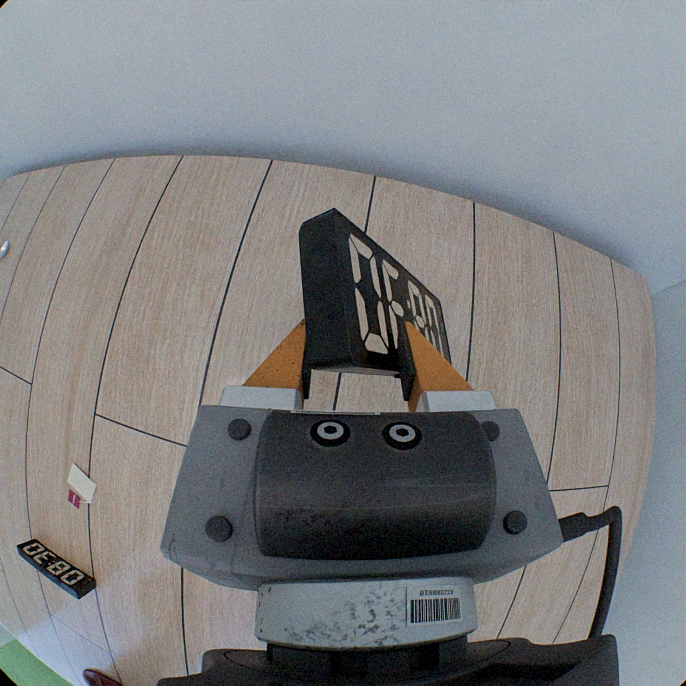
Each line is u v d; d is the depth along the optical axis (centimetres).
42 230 40.6
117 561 31.3
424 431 6.5
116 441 35.7
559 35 19.0
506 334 44.2
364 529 5.4
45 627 21.6
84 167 44.2
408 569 5.5
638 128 25.8
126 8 17.3
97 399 36.5
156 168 45.0
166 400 37.8
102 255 40.9
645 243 49.5
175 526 5.8
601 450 41.9
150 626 29.0
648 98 19.8
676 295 57.1
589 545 38.0
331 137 47.5
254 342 40.6
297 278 42.9
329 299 11.5
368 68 32.9
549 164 41.7
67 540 30.3
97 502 33.1
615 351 46.1
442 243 46.2
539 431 41.6
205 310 40.8
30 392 34.8
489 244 47.2
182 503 6.3
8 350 35.3
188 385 38.6
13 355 35.3
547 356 44.2
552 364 44.0
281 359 12.2
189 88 36.3
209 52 29.8
